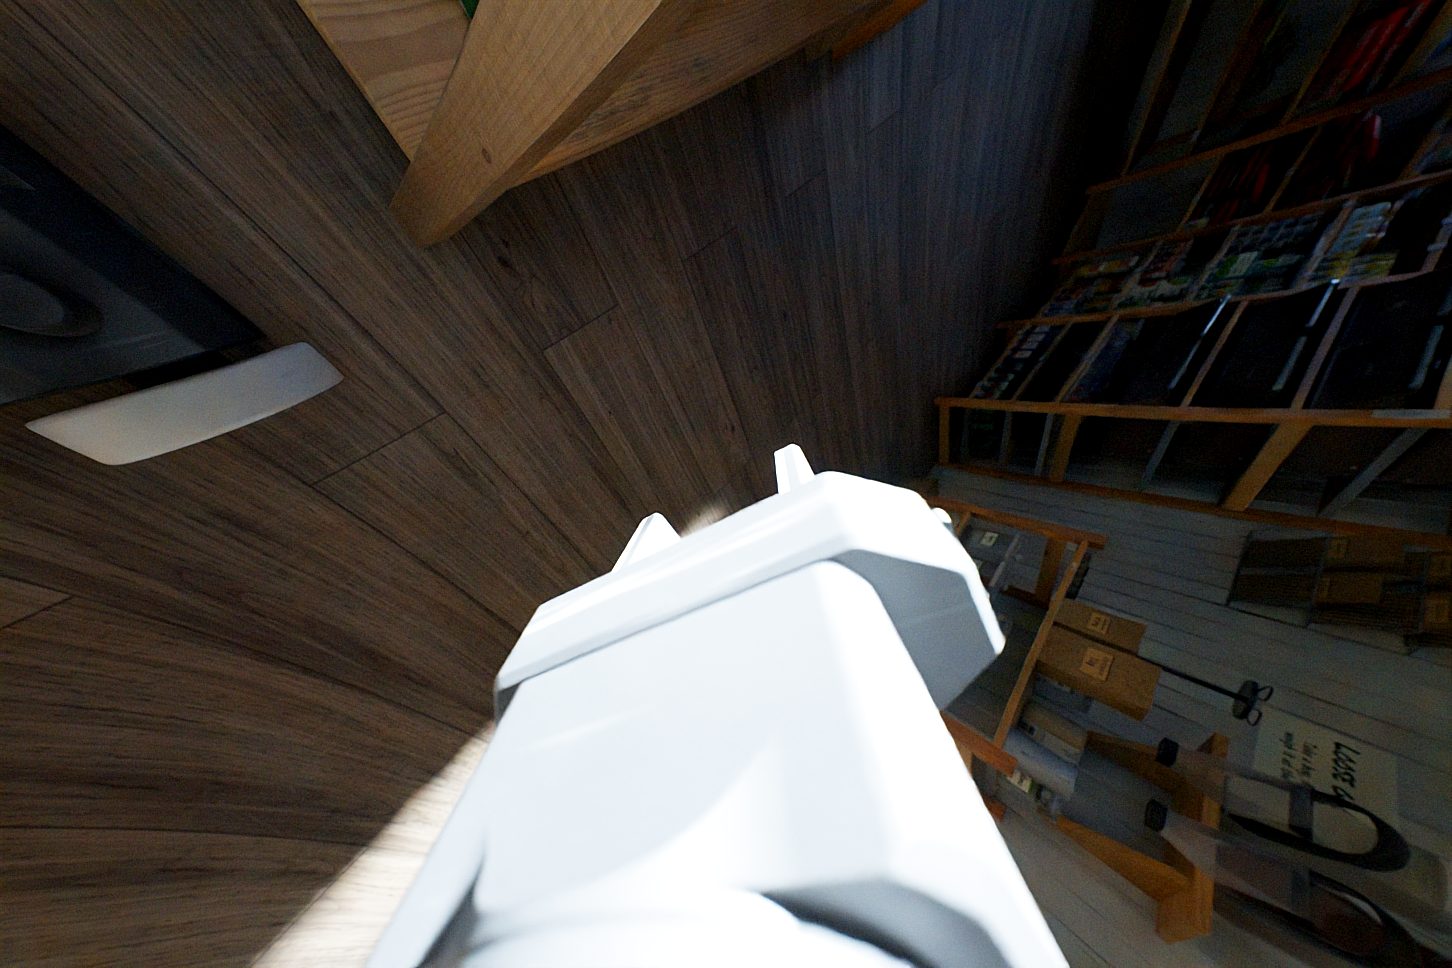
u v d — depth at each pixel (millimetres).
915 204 1570
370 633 736
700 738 55
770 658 58
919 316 1860
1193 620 1614
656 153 850
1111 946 1202
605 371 891
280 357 471
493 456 784
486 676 900
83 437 422
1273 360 1687
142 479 552
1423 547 1607
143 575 574
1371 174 2708
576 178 762
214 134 526
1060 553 1538
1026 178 2195
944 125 1547
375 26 419
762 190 1058
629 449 987
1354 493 1618
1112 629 1247
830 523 71
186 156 519
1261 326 1867
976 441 2365
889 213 1472
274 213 558
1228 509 1813
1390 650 1450
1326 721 1378
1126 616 1677
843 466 1769
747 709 54
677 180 894
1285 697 1427
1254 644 1529
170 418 424
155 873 675
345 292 607
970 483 2389
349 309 613
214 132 526
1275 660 1491
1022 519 1558
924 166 1537
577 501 930
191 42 512
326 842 798
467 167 381
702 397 1103
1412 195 2307
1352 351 1655
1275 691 1440
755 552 77
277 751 709
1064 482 2138
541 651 92
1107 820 1335
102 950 673
